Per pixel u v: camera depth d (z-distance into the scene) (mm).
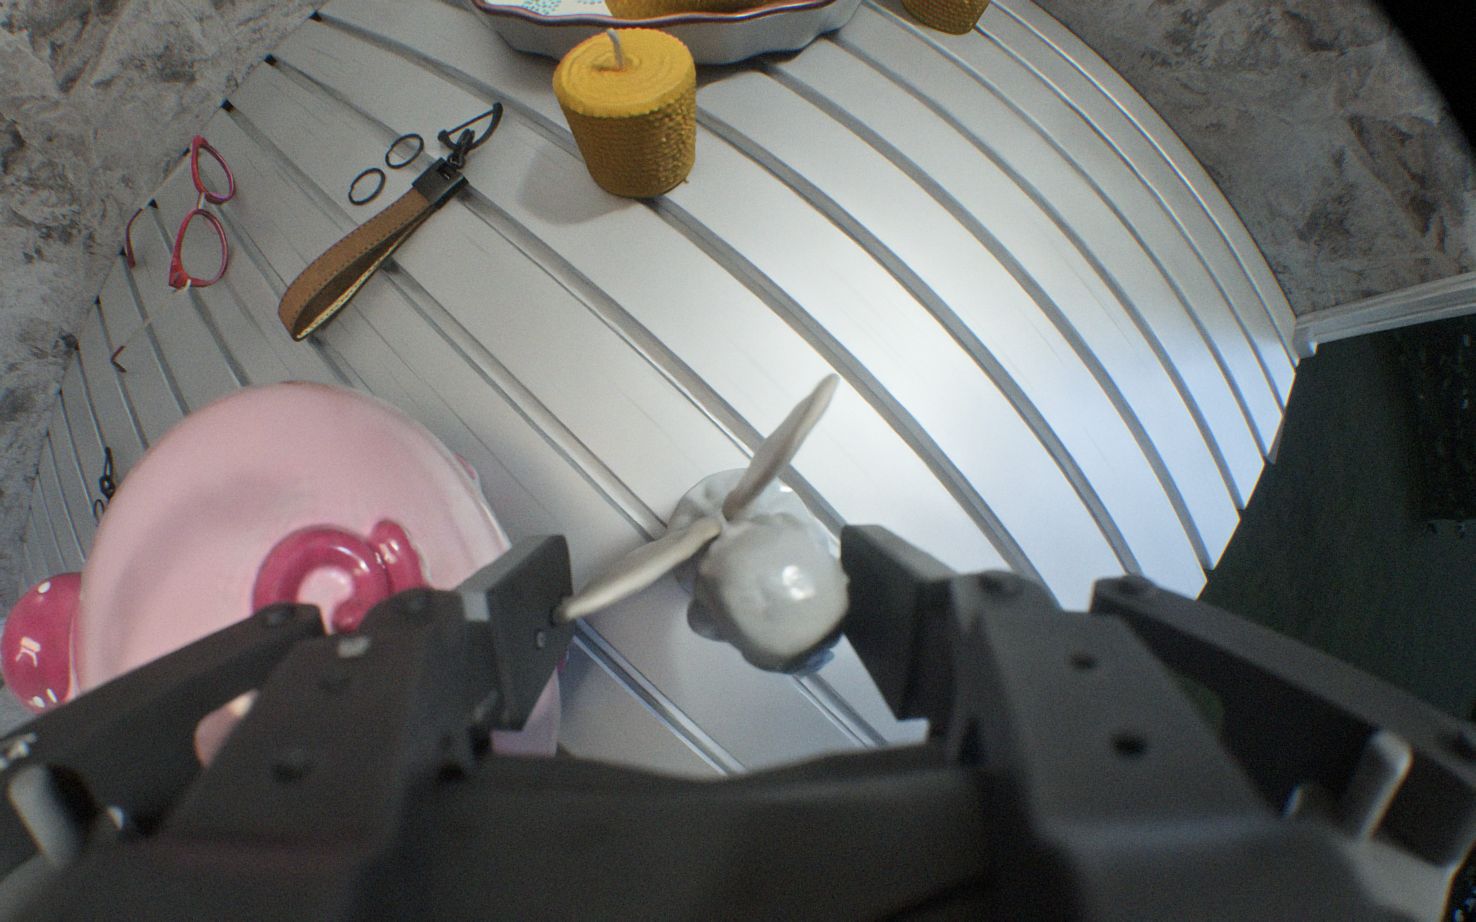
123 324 229
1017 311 194
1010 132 183
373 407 120
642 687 232
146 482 73
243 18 152
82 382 239
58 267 170
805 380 204
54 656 73
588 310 208
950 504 204
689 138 171
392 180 208
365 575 86
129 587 64
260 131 211
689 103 147
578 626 232
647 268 205
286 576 75
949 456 202
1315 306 141
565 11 185
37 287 159
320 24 199
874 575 76
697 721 219
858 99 189
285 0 165
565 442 225
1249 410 181
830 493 207
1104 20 133
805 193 205
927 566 64
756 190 198
